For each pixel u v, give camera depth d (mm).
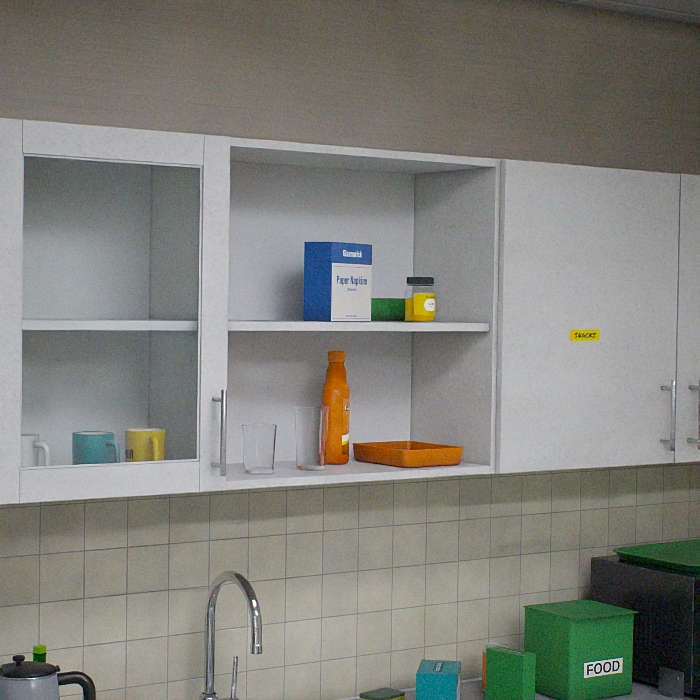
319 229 3699
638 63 4275
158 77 3470
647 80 4296
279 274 3642
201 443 3176
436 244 3780
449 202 3739
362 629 3814
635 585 4001
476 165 3579
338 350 3740
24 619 3326
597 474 4228
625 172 3802
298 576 3706
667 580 3913
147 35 3451
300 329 3337
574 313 3725
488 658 3722
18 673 3063
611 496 4260
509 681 3678
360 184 3760
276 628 3677
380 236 3797
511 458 3632
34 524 3332
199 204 3162
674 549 4255
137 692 3480
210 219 3171
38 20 3309
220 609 3591
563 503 4164
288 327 3320
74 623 3390
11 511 3302
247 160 3544
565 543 4172
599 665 3833
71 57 3353
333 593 3763
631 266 3823
